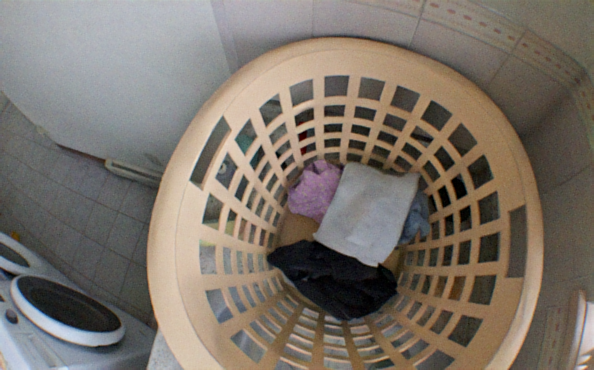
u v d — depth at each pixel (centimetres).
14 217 142.8
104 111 83.7
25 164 163.5
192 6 37.0
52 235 139.1
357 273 39.7
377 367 54.3
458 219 36.9
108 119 89.8
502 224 27.7
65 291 90.5
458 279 44.5
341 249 38.6
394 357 28.8
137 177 139.8
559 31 20.5
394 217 39.7
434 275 37.9
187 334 19.6
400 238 39.6
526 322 19.1
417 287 39.9
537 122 36.2
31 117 118.8
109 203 149.6
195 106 67.2
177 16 39.4
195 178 129.1
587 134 22.8
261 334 60.0
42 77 67.1
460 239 35.3
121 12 38.8
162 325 20.2
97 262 134.1
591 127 21.8
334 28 35.6
